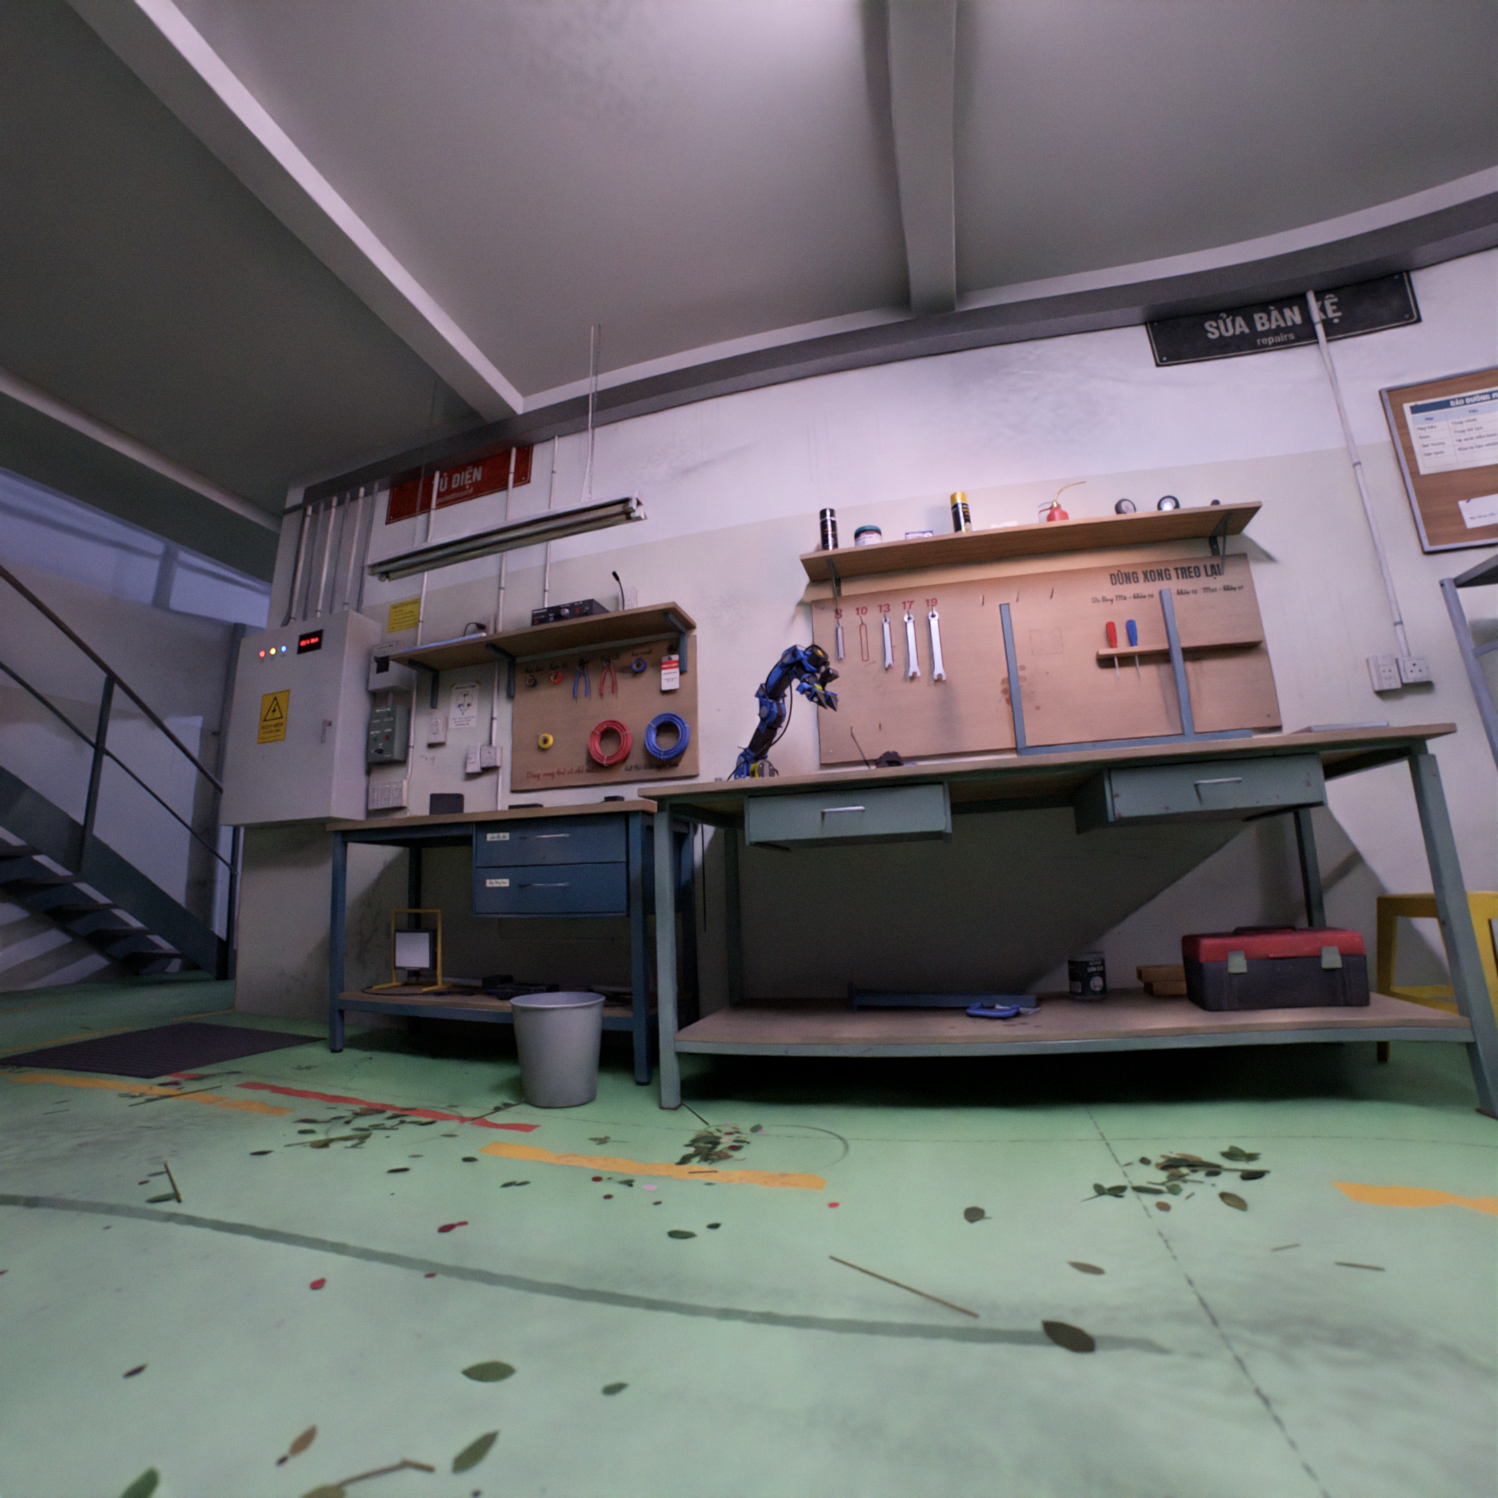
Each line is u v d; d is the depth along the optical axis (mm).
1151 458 2323
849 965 2349
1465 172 2159
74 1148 1368
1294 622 2106
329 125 1875
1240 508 2028
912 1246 980
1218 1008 1574
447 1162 1348
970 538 2279
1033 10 1683
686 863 2501
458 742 2947
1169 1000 1779
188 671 5121
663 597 2776
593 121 1911
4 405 2750
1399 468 2075
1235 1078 1633
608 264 2455
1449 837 1356
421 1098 1807
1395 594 2027
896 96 1778
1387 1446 585
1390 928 1655
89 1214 1079
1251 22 1741
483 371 2870
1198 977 1630
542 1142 1490
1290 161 2075
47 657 4166
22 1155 1347
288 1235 1006
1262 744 1465
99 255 2235
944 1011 1925
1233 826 2073
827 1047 1676
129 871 3827
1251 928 1646
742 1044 1735
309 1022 2896
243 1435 630
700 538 2774
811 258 2472
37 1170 1267
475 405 3052
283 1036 2542
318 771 2882
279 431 3213
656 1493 555
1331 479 2135
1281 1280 804
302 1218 1064
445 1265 937
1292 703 2073
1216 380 2296
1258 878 2027
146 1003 3308
